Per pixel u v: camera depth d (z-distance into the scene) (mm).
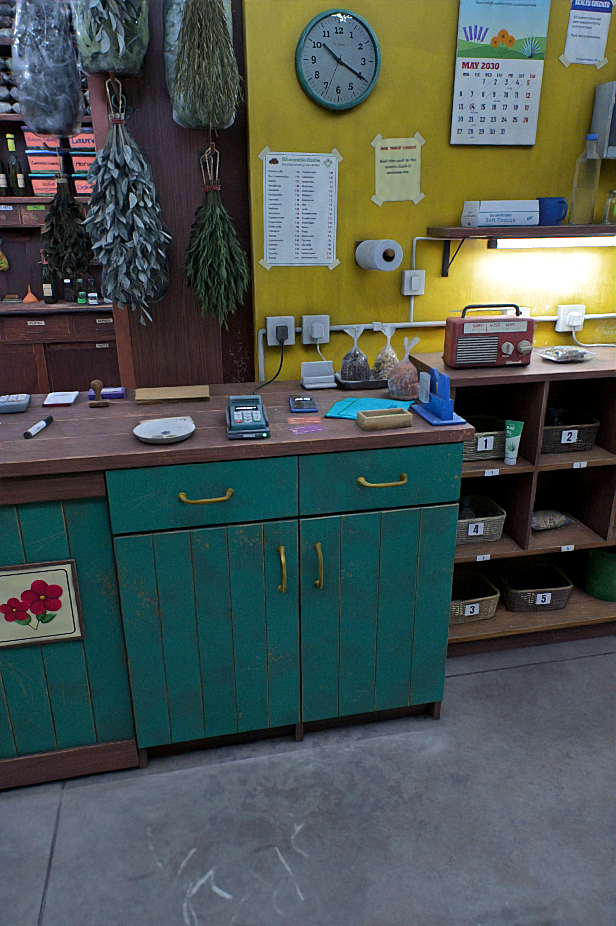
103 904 1464
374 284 2069
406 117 1920
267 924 1420
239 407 1647
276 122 1855
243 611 1685
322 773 1791
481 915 1436
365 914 1439
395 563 1730
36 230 3965
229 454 1527
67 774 1755
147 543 1567
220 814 1674
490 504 2264
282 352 2031
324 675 1808
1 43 3392
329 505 1631
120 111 1539
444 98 1924
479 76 1909
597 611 2321
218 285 1686
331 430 1619
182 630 1668
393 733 1924
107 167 1556
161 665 1691
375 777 1778
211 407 1811
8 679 1637
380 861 1553
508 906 1454
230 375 2125
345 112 1882
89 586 1596
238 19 1796
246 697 1779
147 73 1796
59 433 1611
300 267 2004
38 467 1447
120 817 1669
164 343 2049
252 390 1978
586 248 2171
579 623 2272
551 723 1959
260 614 1699
